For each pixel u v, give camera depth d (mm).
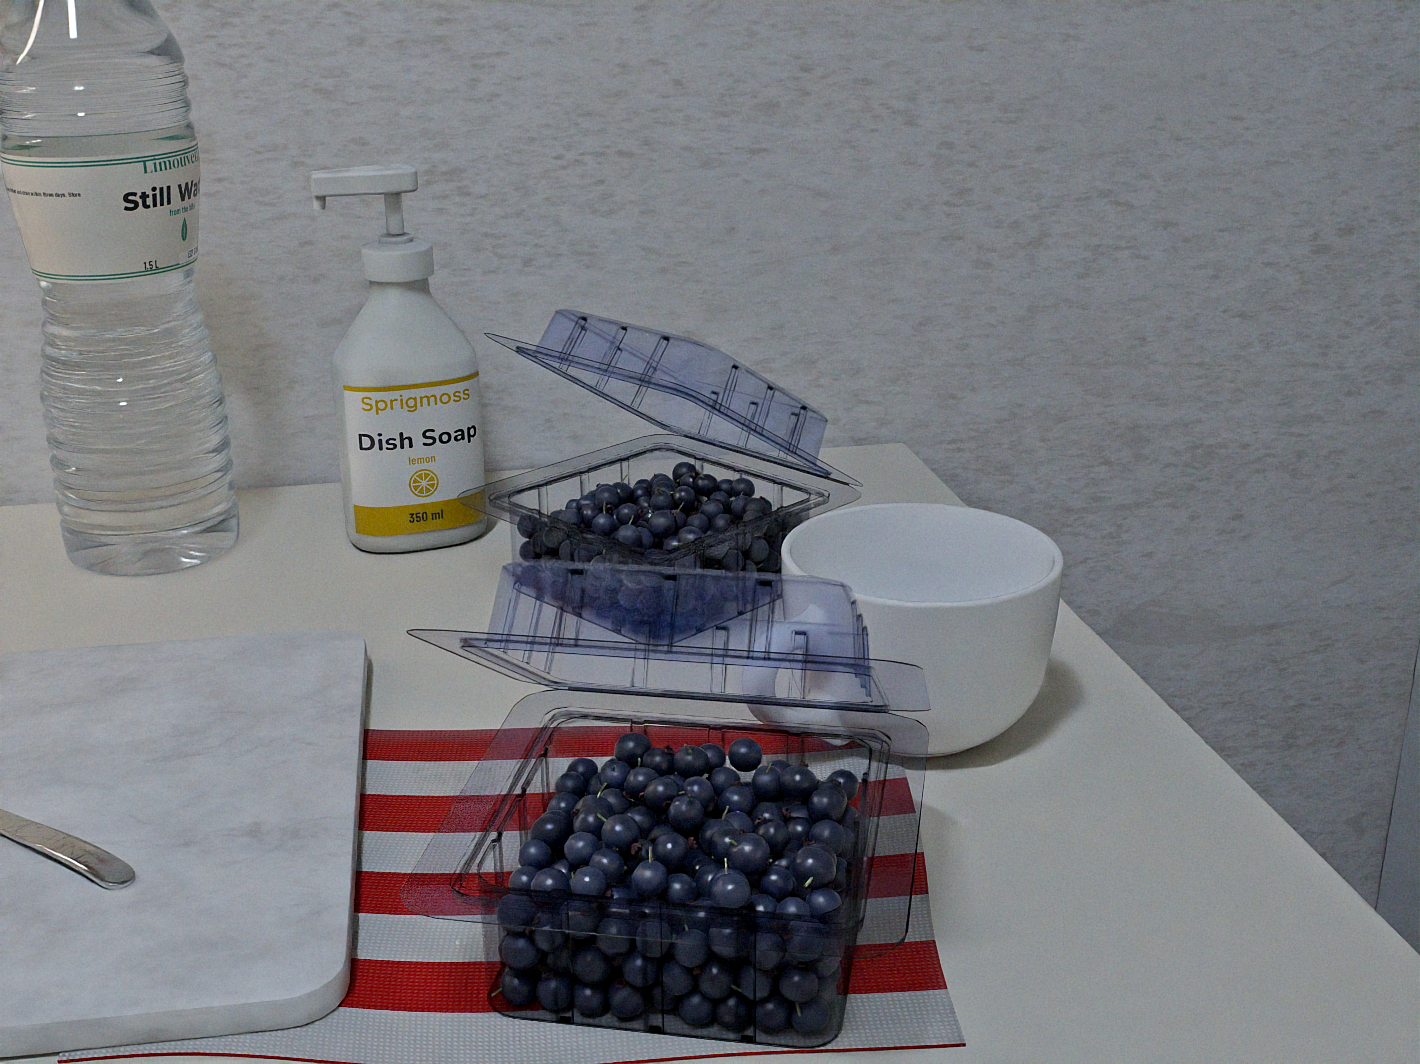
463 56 864
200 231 869
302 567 806
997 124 934
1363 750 1142
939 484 913
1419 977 495
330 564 809
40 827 548
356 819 568
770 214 927
